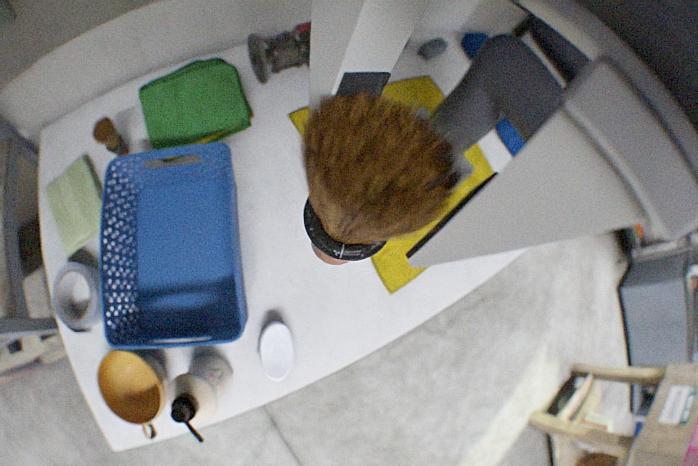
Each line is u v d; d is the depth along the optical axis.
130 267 0.356
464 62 0.706
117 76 0.409
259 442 1.076
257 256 0.444
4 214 0.257
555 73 0.737
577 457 1.257
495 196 0.054
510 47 0.263
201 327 0.390
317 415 1.179
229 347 0.399
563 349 1.658
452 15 0.671
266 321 0.424
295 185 0.487
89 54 0.313
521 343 1.558
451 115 0.393
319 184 0.062
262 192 0.469
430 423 1.298
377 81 0.081
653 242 1.844
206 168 0.405
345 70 0.071
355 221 0.066
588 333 1.779
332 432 1.173
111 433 0.296
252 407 0.385
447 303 0.510
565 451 1.238
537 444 1.430
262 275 0.439
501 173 0.050
